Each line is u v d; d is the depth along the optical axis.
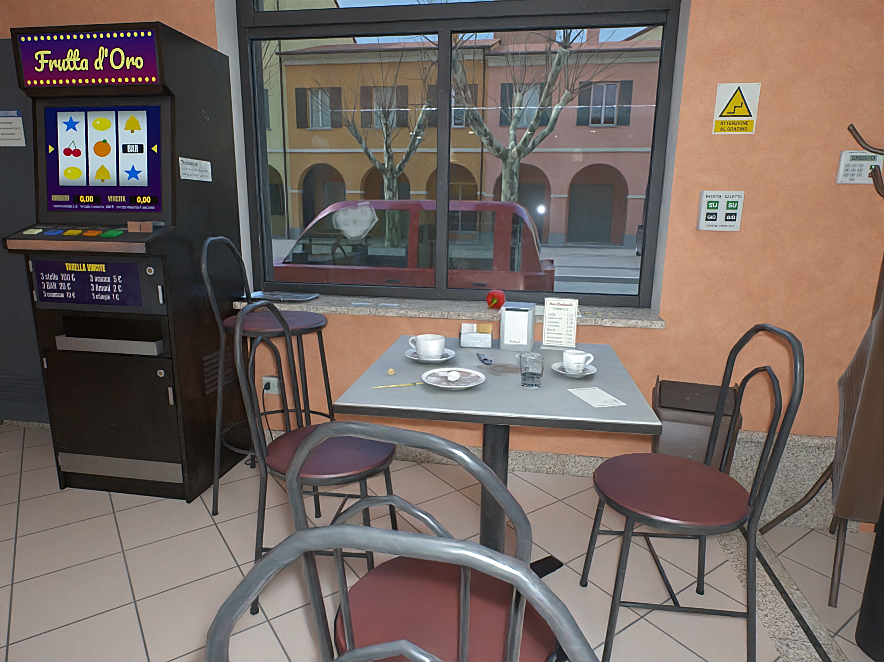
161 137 2.009
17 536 1.969
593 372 1.418
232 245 2.216
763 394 2.280
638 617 1.619
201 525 2.055
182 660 1.441
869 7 1.938
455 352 1.670
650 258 2.401
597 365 1.550
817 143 2.054
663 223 2.286
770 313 2.208
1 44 2.328
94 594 1.681
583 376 1.431
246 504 2.205
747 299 2.212
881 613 1.619
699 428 2.012
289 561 0.484
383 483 2.392
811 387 2.243
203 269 1.944
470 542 0.456
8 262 2.553
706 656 1.480
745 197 2.133
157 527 2.038
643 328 2.304
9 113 2.390
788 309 2.194
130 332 2.219
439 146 2.447
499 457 1.532
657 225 2.367
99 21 2.409
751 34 2.014
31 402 2.699
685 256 2.216
